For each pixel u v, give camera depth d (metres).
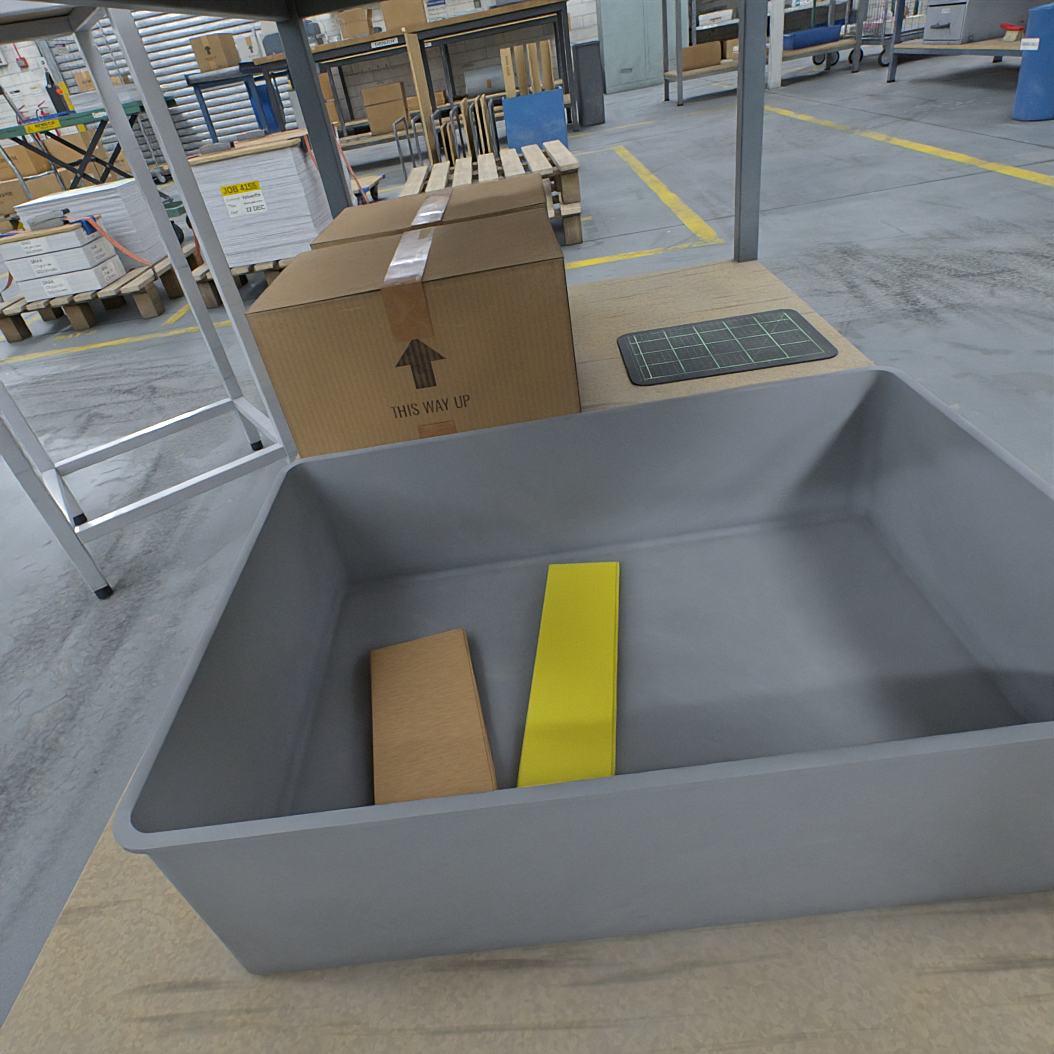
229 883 0.366
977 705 0.498
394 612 0.693
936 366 1.383
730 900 0.390
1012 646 0.492
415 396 0.881
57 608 1.204
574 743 0.517
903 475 0.607
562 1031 0.382
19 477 1.059
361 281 0.845
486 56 8.010
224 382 1.497
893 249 1.992
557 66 8.058
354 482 0.663
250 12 1.016
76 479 1.636
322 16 7.811
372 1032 0.397
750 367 1.012
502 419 0.902
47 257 2.674
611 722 0.527
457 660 0.604
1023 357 1.354
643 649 0.597
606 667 0.573
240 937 0.400
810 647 0.567
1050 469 1.058
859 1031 0.360
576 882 0.375
